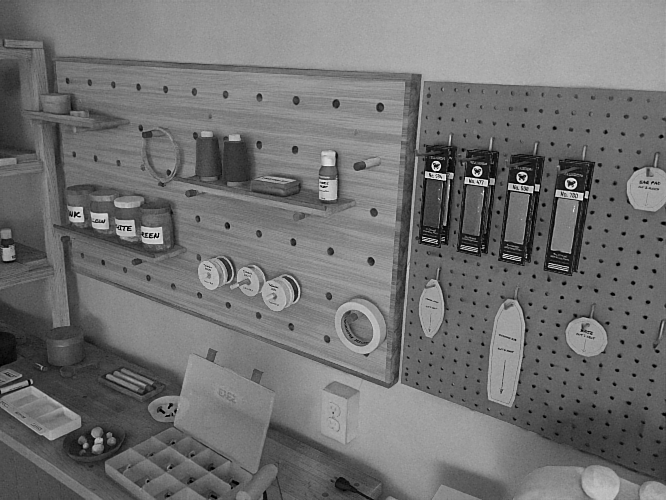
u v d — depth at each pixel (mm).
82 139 1761
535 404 1133
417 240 1205
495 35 1058
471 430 1250
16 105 1995
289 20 1302
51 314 2149
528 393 1136
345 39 1232
